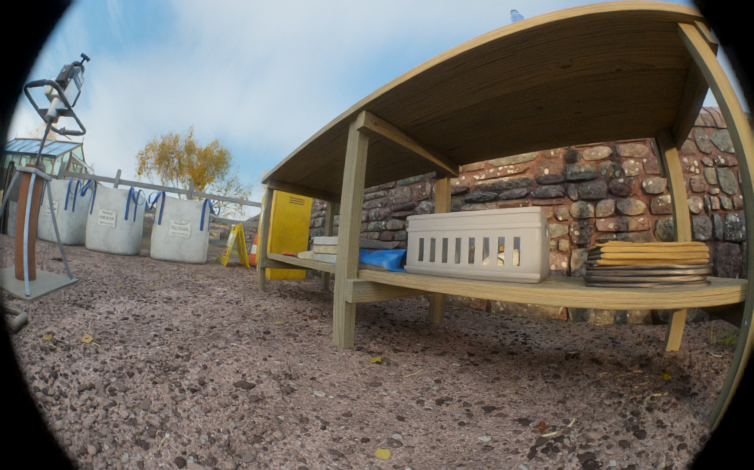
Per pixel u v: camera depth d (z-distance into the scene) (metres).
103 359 0.215
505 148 0.923
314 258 1.154
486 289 0.460
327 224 1.997
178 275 1.470
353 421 0.349
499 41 0.385
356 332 0.911
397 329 0.989
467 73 0.525
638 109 0.379
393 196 2.187
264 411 0.328
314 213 3.359
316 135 0.987
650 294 0.208
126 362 0.267
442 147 1.008
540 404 0.351
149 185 2.491
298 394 0.417
